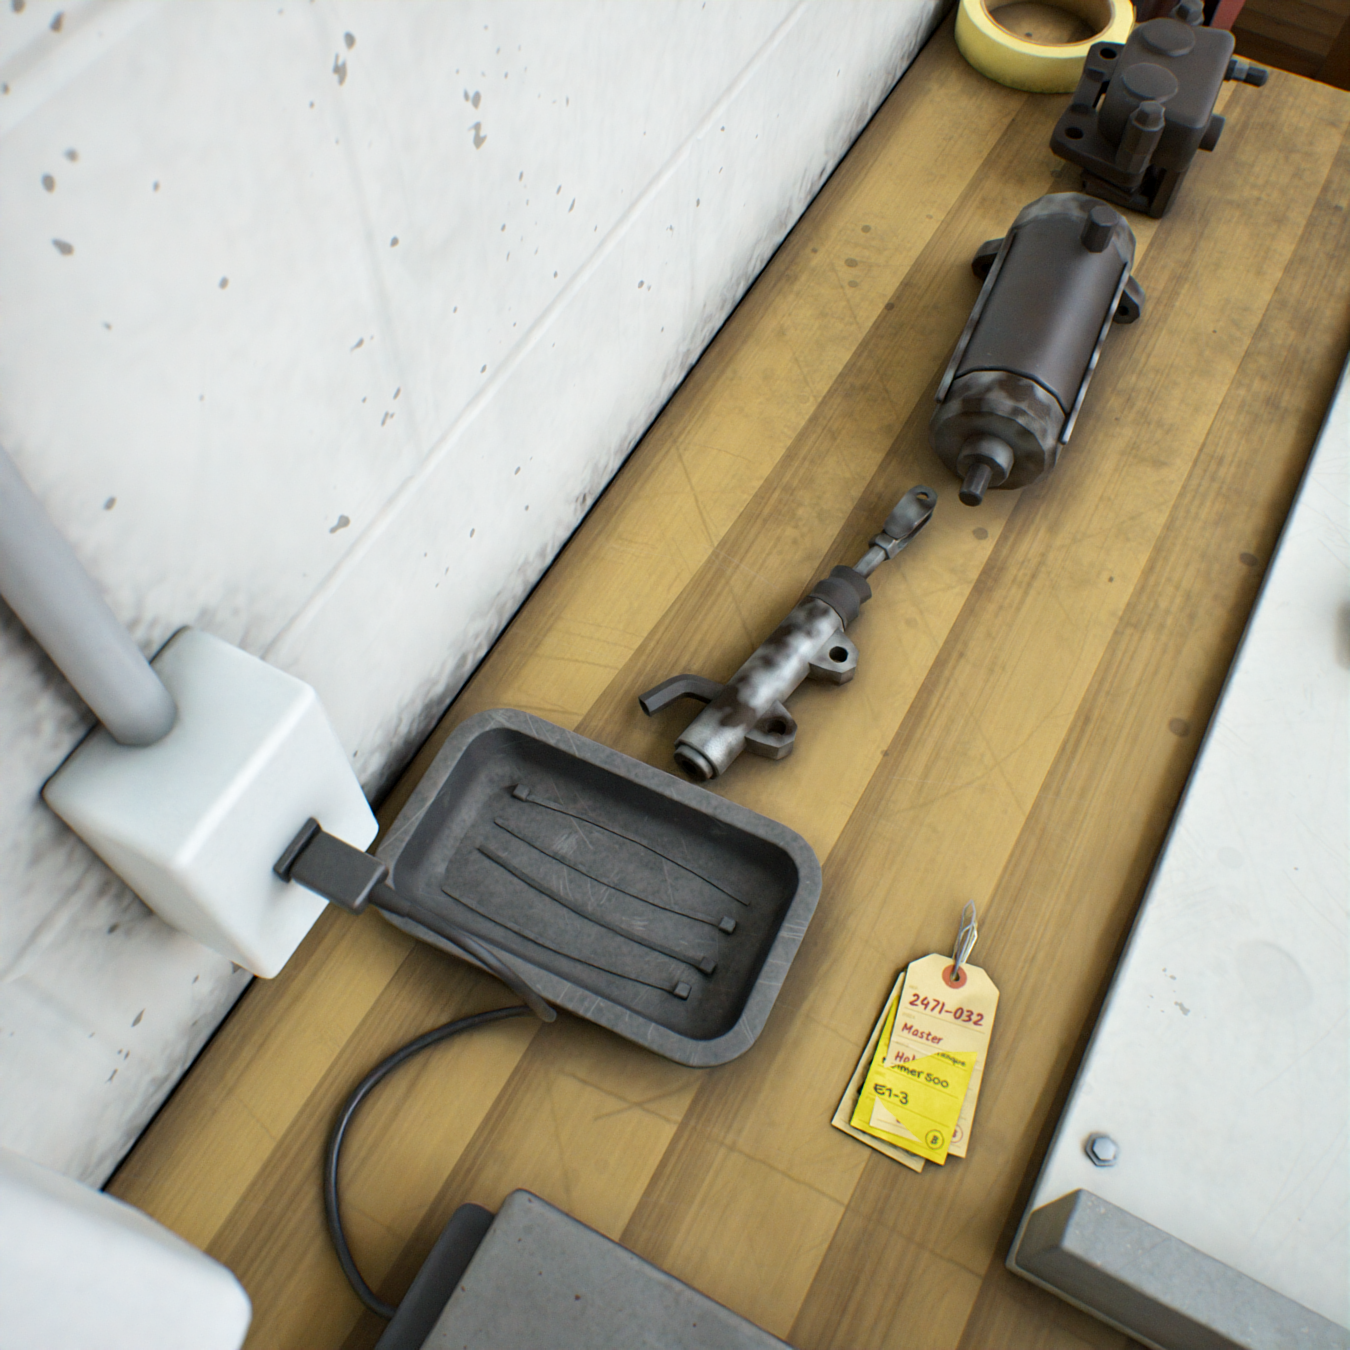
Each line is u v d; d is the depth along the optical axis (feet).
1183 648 1.912
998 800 1.783
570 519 1.968
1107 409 2.137
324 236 1.115
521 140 1.345
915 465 2.068
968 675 1.880
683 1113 1.567
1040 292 1.988
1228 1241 1.475
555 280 1.562
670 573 1.954
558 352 1.661
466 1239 1.372
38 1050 1.268
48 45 0.787
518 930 1.657
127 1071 1.453
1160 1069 1.569
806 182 2.308
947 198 2.378
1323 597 1.915
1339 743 1.795
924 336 2.207
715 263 2.057
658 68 1.564
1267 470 2.082
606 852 1.717
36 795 1.092
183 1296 0.619
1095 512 2.031
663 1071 1.591
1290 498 2.055
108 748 1.105
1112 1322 1.439
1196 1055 1.578
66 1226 0.539
